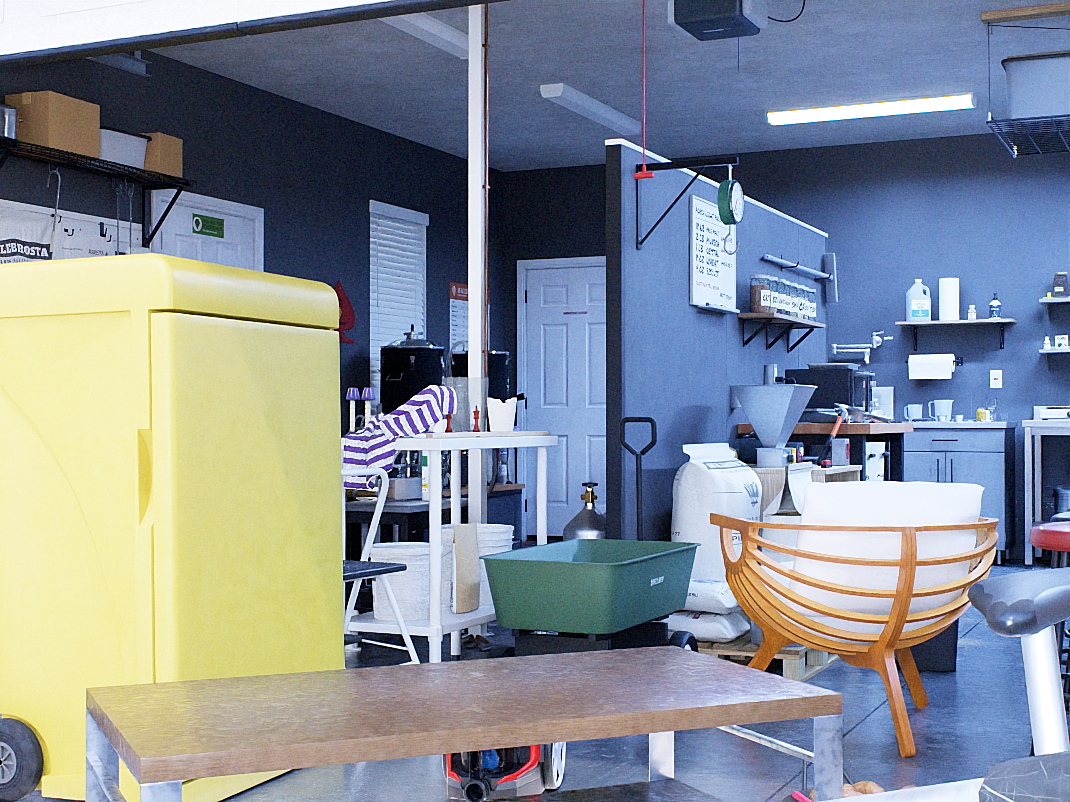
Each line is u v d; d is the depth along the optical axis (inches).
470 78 245.80
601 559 206.44
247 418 144.13
